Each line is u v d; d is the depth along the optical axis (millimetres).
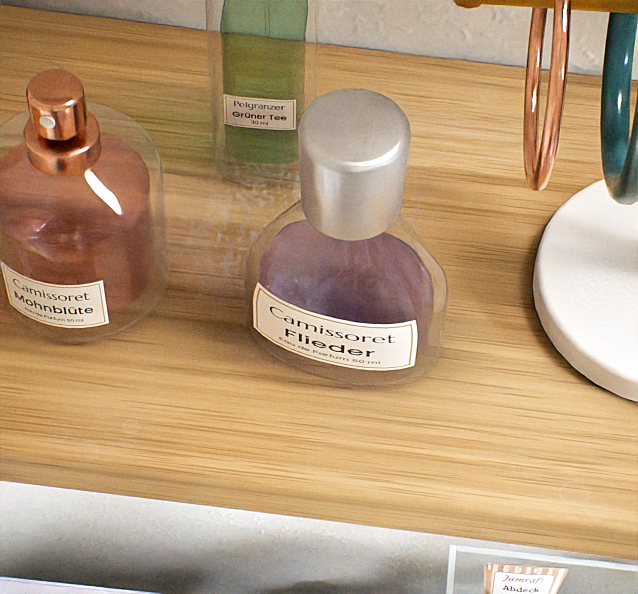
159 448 490
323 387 505
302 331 486
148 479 491
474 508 484
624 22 471
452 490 487
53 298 487
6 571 980
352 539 898
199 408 498
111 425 494
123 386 502
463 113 572
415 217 544
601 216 533
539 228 544
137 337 512
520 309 525
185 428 494
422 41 585
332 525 888
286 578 946
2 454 489
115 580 973
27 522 925
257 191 547
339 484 486
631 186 431
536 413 503
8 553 960
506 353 515
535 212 548
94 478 494
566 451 496
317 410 500
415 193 550
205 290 523
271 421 497
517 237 542
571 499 487
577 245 525
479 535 496
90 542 937
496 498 486
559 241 526
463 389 507
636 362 501
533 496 487
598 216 533
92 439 491
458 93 577
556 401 506
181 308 519
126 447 490
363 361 491
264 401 501
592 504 486
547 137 422
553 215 548
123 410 497
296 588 955
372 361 491
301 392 503
